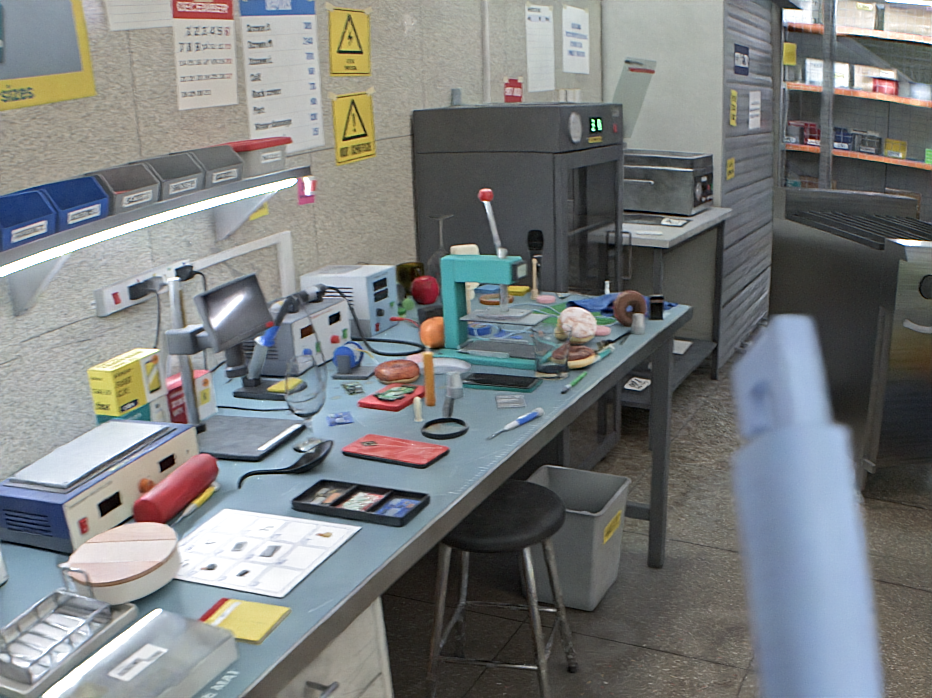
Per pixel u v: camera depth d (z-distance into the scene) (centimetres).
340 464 149.6
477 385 178.2
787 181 589.0
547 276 260.8
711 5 328.0
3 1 122.5
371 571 120.6
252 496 140.8
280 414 171.0
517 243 258.0
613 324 217.2
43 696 99.8
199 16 161.0
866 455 302.6
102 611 109.3
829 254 288.9
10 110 130.3
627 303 212.1
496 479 147.7
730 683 231.3
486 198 179.7
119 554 115.3
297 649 107.2
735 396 403.9
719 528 298.5
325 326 191.9
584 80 349.8
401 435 159.2
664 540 274.8
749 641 246.1
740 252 444.3
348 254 240.5
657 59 351.2
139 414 155.0
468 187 252.8
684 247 399.2
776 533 25.9
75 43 136.9
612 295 233.2
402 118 243.2
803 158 607.3
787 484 25.5
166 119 164.7
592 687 230.6
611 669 236.5
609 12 344.7
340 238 235.0
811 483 25.3
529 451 157.4
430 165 252.5
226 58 173.0
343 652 123.0
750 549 27.7
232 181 164.0
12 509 127.0
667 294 415.2
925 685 229.8
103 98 147.7
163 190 147.6
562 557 250.2
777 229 314.0
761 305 516.1
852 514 25.7
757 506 26.7
